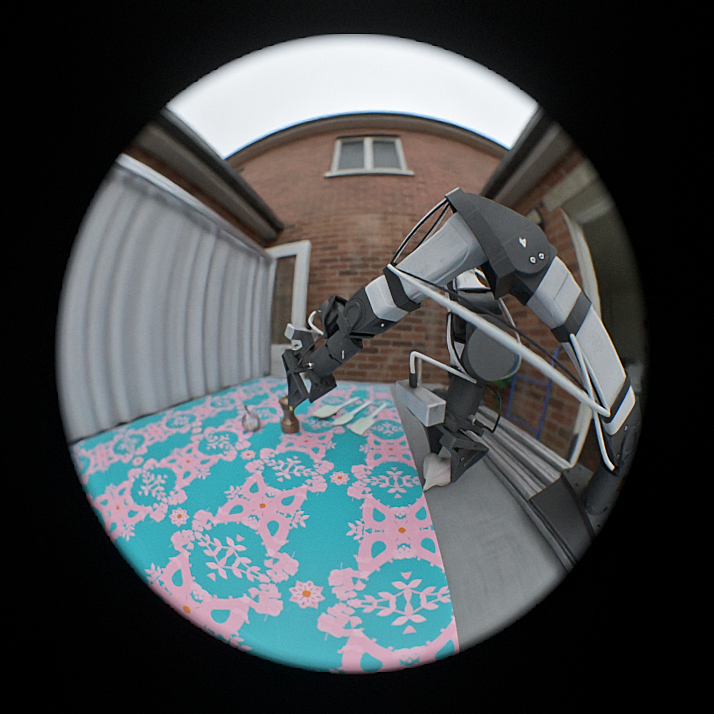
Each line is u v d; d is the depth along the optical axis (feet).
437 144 4.259
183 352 1.451
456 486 0.690
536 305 0.360
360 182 5.090
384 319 0.926
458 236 0.493
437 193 4.719
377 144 5.109
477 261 0.542
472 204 0.368
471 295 0.705
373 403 2.113
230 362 2.425
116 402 0.449
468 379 0.625
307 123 4.166
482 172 4.101
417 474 0.844
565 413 1.426
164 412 1.018
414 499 0.655
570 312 0.215
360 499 0.685
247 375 2.862
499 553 0.200
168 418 0.958
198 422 1.108
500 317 0.450
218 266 1.896
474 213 0.374
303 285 4.657
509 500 0.439
